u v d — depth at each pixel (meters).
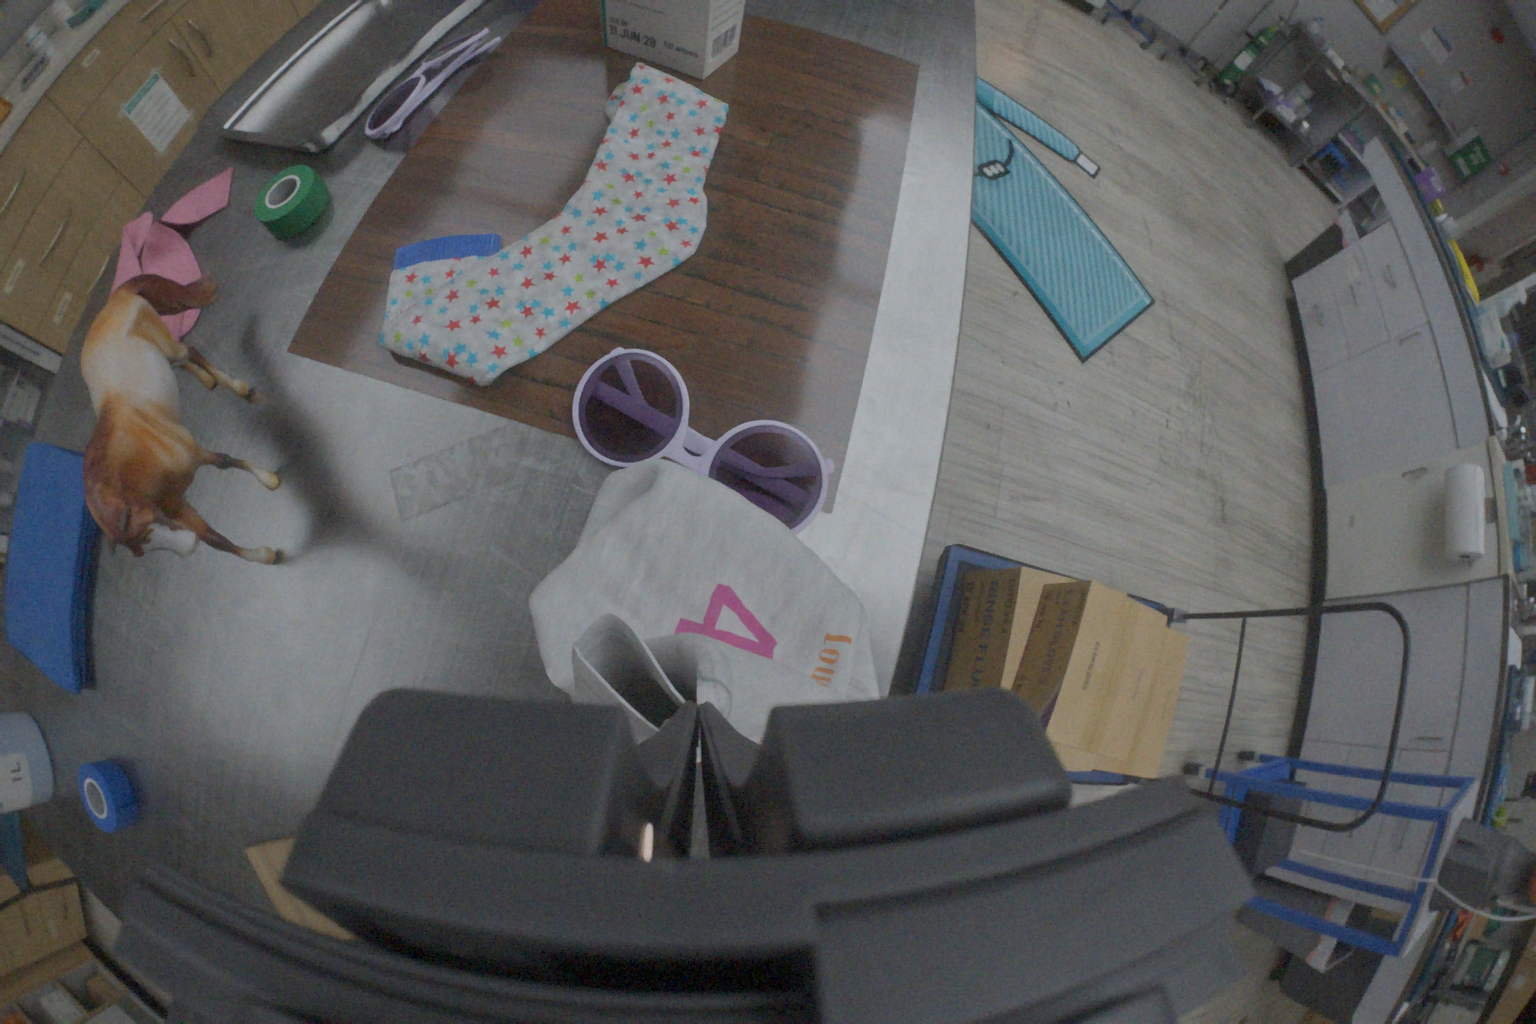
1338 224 1.356
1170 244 1.616
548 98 0.345
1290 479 1.460
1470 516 0.621
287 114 0.325
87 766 0.174
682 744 0.092
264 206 0.277
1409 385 0.985
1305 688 1.257
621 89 0.345
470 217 0.314
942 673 1.016
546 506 0.282
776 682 0.186
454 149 0.326
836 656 0.255
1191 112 1.973
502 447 0.286
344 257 0.300
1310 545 1.413
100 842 0.174
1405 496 0.962
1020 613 0.844
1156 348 1.473
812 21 0.400
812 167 0.350
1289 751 1.213
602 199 0.318
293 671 0.243
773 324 0.318
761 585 0.264
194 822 0.205
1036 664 0.777
